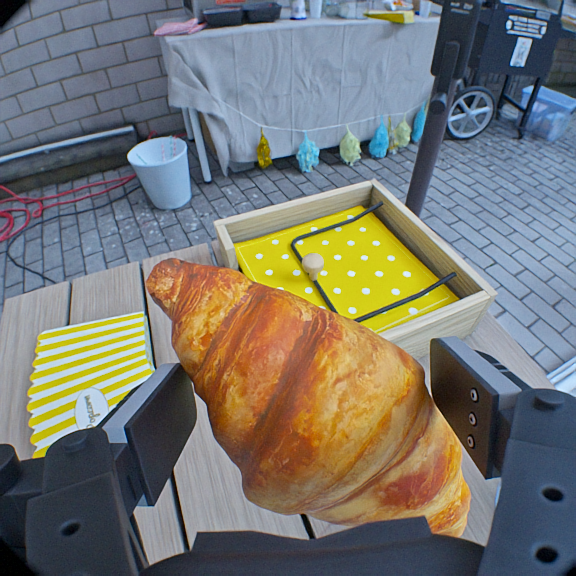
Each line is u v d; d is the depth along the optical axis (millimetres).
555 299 1322
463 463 248
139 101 2095
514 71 1948
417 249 354
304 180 1913
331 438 76
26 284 1400
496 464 69
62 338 305
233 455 93
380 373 83
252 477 84
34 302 357
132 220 1686
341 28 1515
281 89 1635
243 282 96
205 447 259
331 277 328
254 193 1831
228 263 337
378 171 1974
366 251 353
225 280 92
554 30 1747
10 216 1715
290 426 77
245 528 222
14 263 1492
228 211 1724
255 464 83
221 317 90
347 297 312
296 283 324
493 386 69
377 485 88
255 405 84
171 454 87
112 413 83
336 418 77
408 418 84
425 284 322
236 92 1565
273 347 84
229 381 85
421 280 325
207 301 89
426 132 725
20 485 56
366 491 88
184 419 98
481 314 299
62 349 296
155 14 1784
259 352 83
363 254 350
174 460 88
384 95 1859
